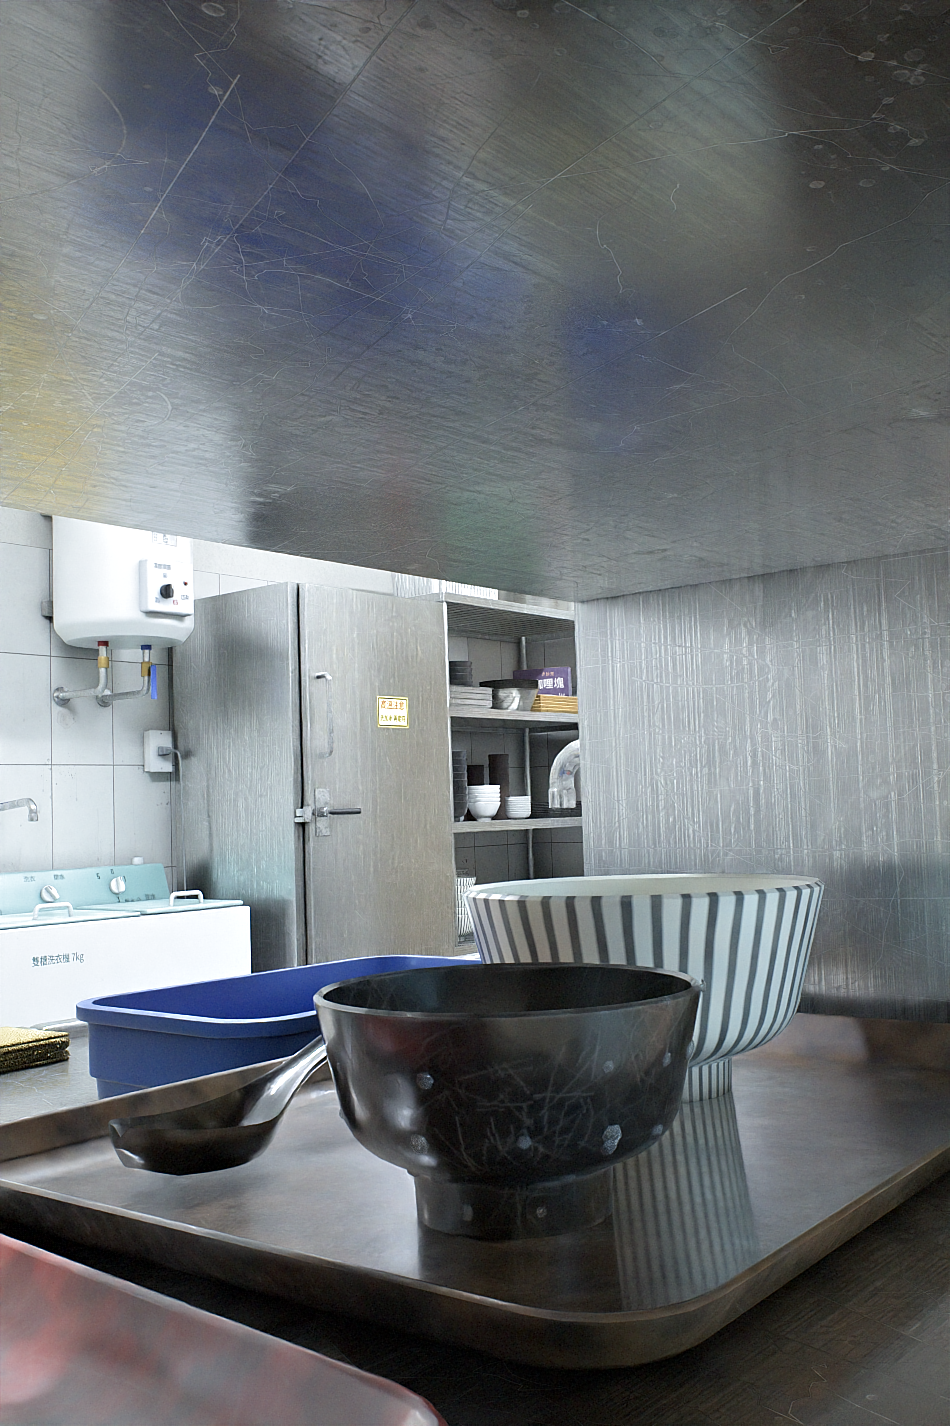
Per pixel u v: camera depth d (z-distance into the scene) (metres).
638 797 0.765
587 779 0.788
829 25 0.210
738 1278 0.294
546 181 0.260
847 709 0.687
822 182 0.264
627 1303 0.327
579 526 0.580
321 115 0.232
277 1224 0.400
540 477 0.492
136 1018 0.675
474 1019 0.355
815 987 0.693
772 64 0.221
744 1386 0.285
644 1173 0.442
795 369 0.378
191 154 0.244
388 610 3.947
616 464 0.477
